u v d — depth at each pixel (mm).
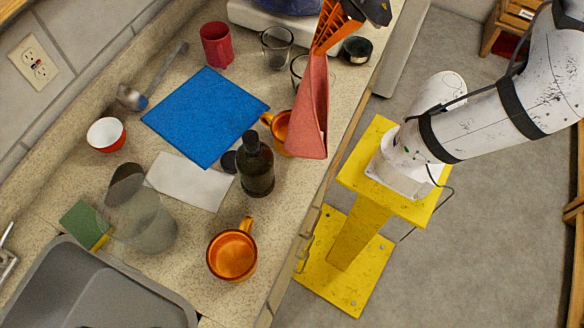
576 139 1942
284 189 764
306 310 1465
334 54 931
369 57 946
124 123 841
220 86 901
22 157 689
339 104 884
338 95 898
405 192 711
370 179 739
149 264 678
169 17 939
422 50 2252
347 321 1447
